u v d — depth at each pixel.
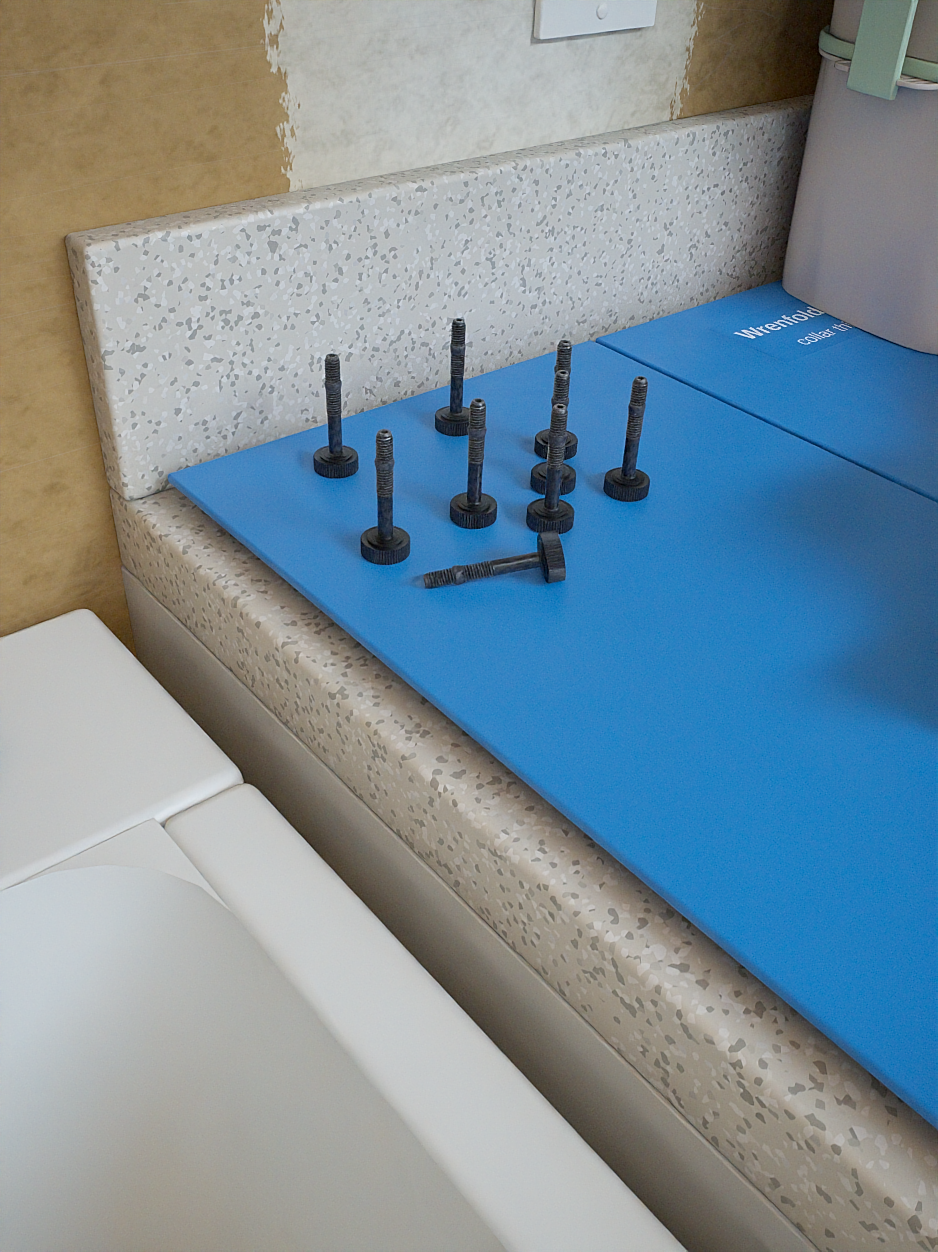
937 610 0.388
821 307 0.601
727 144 0.567
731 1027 0.270
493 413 0.495
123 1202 0.449
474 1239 0.279
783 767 0.324
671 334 0.571
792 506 0.440
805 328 0.583
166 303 0.416
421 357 0.507
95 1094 0.410
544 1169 0.282
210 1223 0.461
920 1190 0.240
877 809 0.312
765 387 0.525
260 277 0.435
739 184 0.588
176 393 0.437
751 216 0.607
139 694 0.419
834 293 0.590
